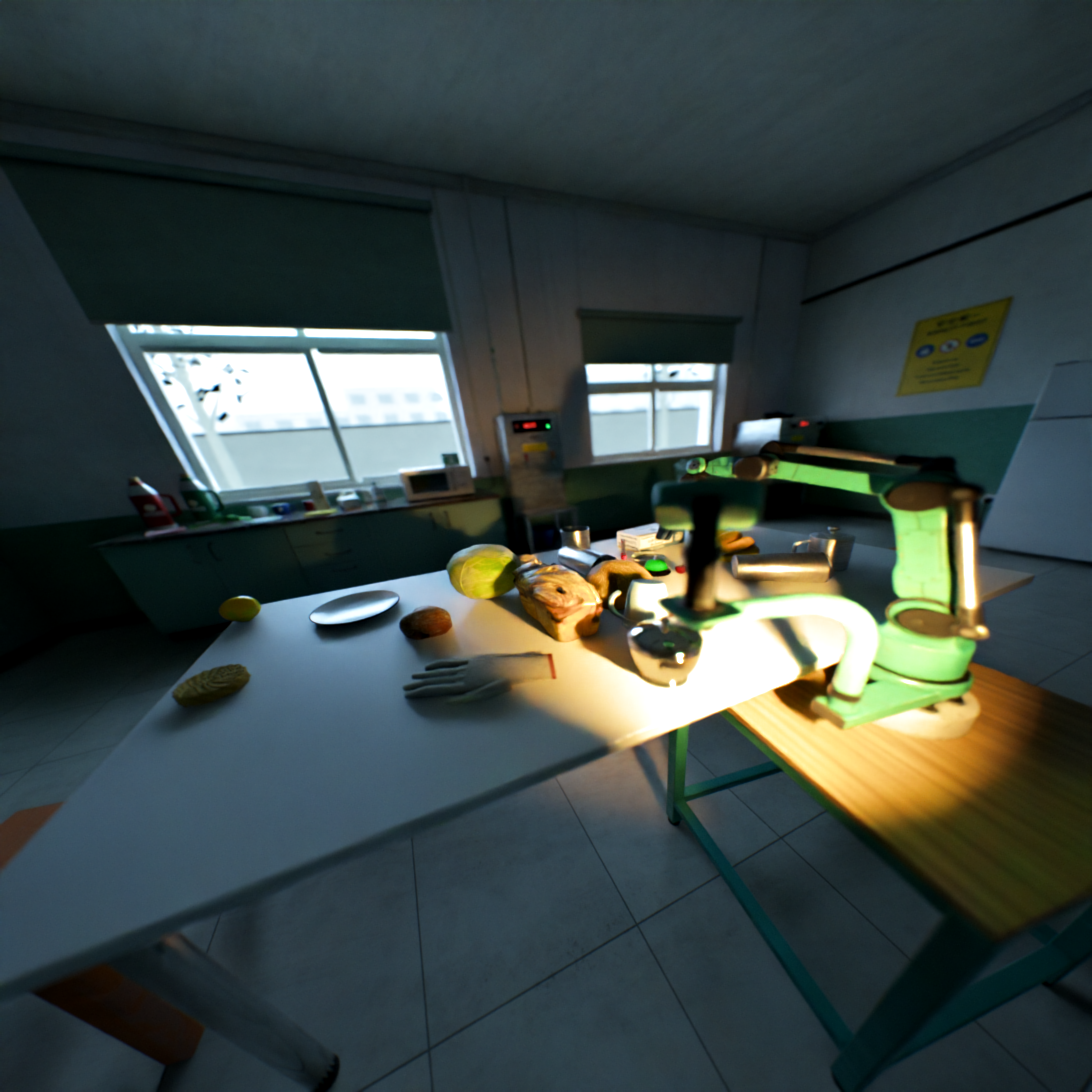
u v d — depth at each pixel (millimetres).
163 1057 584
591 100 1797
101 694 1651
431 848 883
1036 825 358
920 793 398
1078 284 2192
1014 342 2461
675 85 1757
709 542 312
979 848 343
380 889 808
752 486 319
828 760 446
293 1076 507
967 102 1994
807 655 547
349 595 915
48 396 1948
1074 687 1215
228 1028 425
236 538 2018
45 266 1791
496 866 833
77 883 317
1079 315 2218
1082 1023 556
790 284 3380
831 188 2626
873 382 3192
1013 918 294
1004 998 519
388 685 560
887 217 2828
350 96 1678
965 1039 551
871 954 647
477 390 2719
